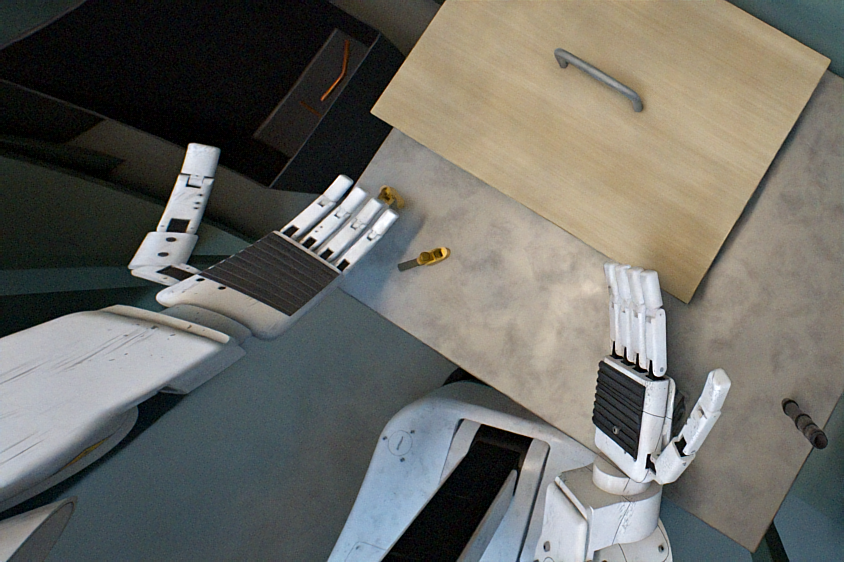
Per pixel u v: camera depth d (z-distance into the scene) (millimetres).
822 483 1130
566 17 537
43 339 378
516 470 934
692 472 568
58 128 1392
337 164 1237
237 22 1263
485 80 530
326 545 1300
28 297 1193
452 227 601
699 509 564
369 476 952
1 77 1122
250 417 1335
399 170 609
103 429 379
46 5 1293
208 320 427
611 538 365
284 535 1305
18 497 405
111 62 1182
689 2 538
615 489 379
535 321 588
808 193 602
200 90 1279
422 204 604
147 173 1405
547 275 594
